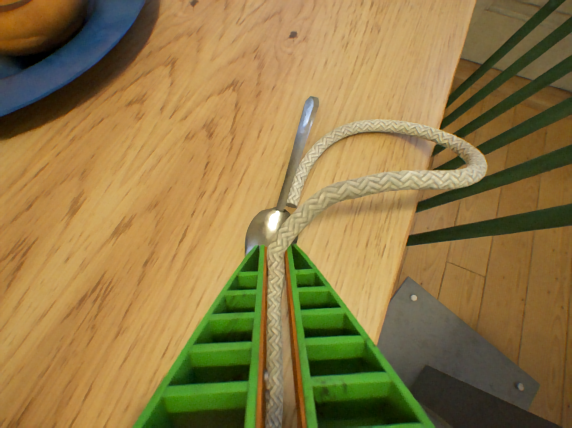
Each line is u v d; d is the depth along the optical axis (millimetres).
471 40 1123
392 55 213
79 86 198
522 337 820
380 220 165
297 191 162
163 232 161
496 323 832
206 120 189
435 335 807
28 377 134
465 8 233
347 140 185
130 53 210
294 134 186
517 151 1050
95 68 205
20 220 162
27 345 139
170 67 206
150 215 164
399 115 193
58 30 183
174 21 223
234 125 188
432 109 195
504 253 909
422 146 184
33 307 145
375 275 154
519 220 199
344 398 63
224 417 63
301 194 171
